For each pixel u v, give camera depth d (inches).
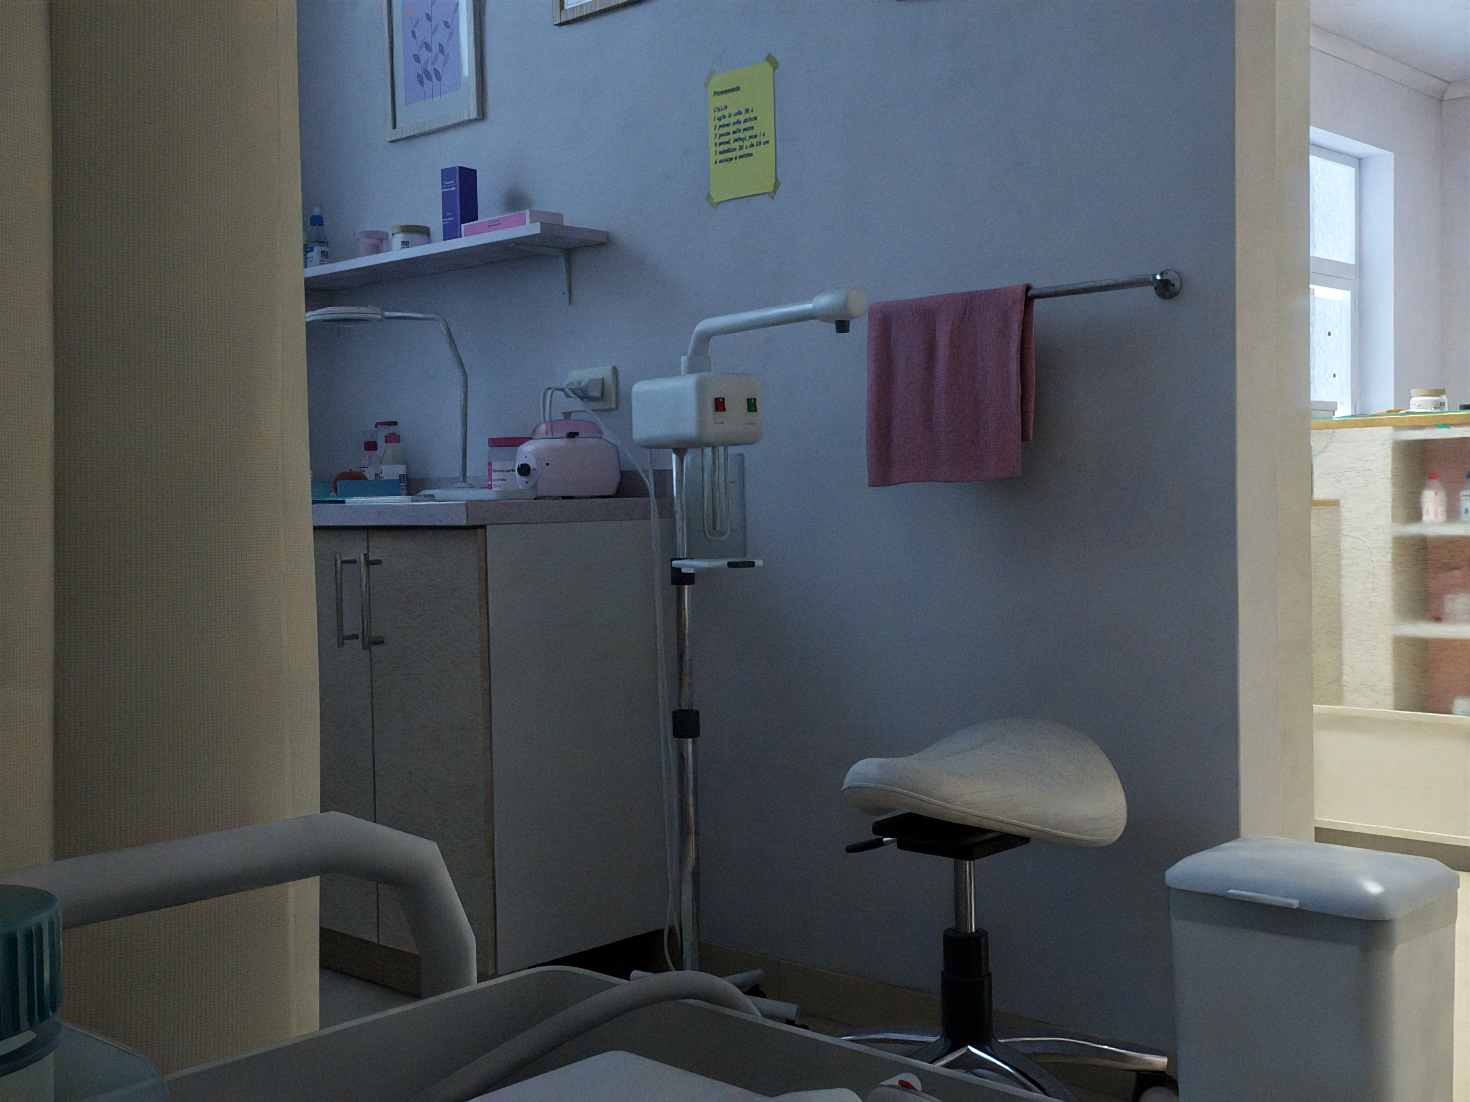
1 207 21.02
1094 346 90.41
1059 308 91.82
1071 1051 85.35
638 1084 10.09
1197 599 86.83
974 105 95.16
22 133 21.28
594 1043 20.41
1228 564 85.56
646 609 111.65
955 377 92.77
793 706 106.65
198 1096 17.36
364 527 110.71
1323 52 301.00
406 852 19.44
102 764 22.76
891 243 99.65
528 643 104.19
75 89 22.18
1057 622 92.75
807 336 104.52
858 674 102.81
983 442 92.16
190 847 17.61
